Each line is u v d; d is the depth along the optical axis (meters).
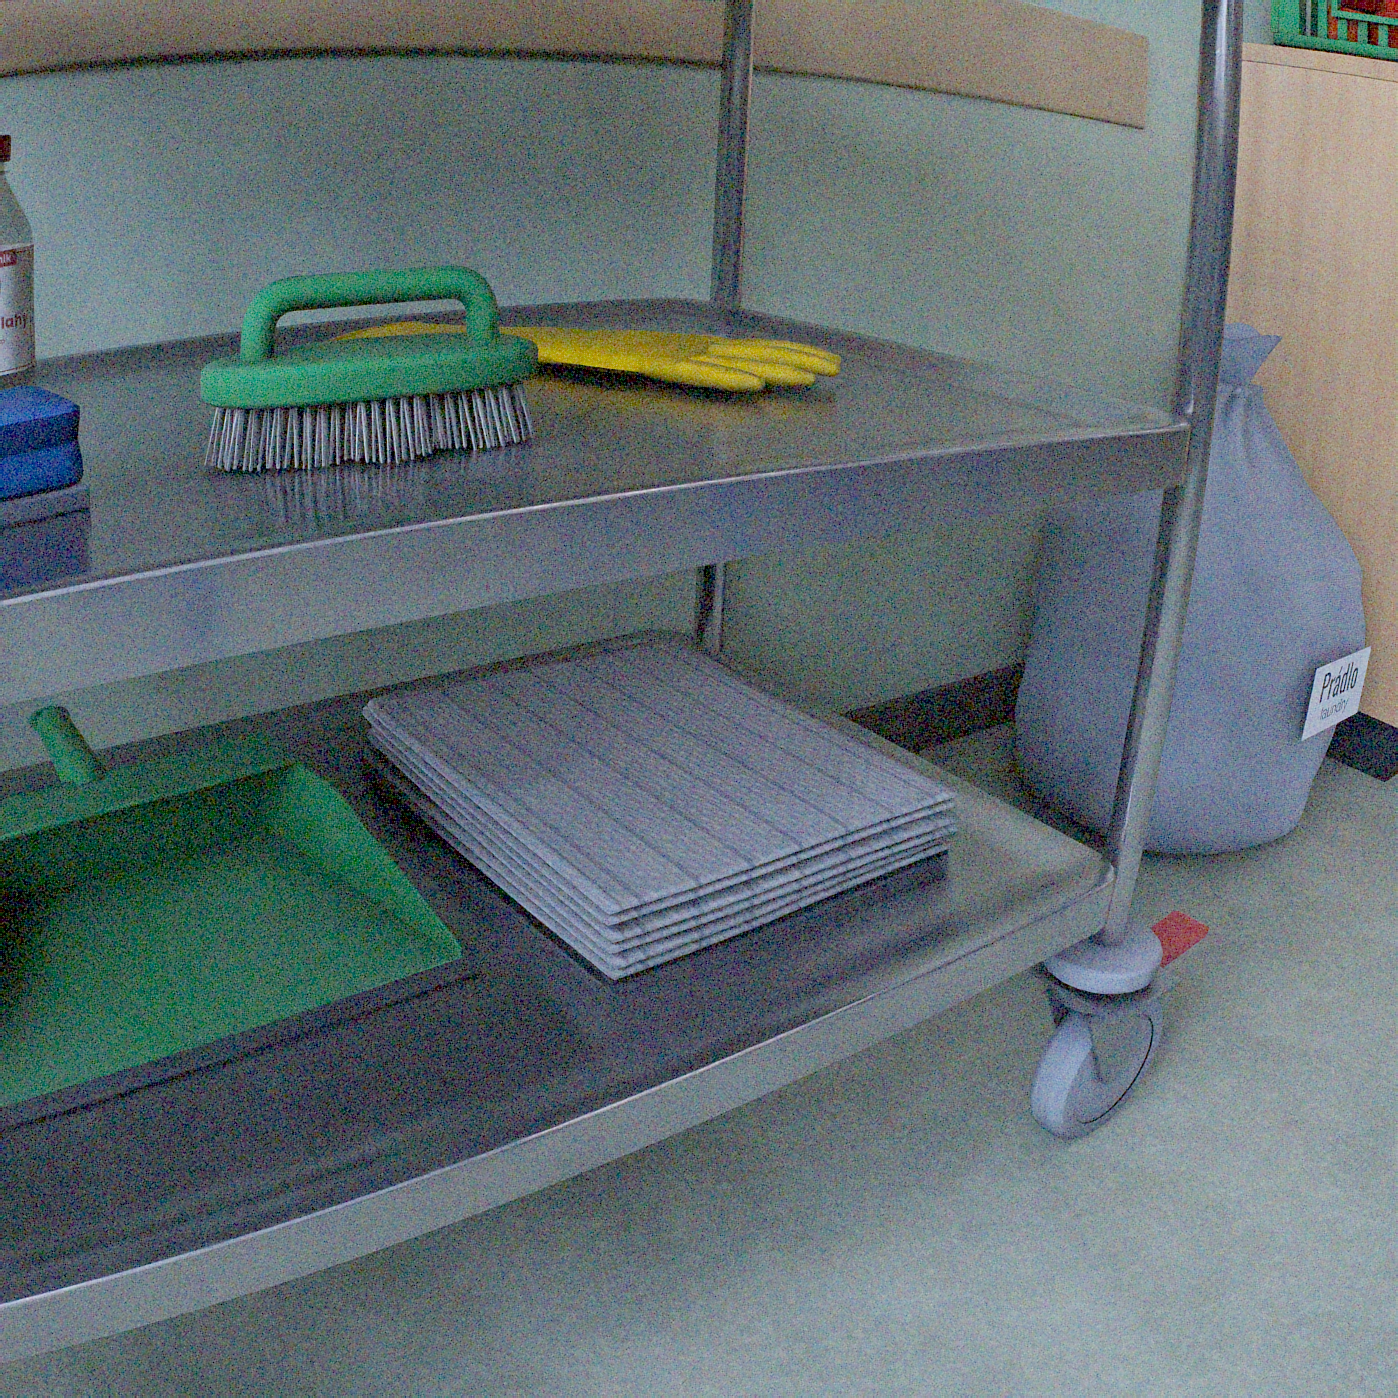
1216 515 1.243
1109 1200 0.869
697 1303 0.780
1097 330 1.517
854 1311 0.776
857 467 0.551
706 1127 0.942
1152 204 1.510
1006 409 0.731
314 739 0.942
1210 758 1.255
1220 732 1.245
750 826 0.767
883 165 1.245
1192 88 1.493
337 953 0.696
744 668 1.080
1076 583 1.313
